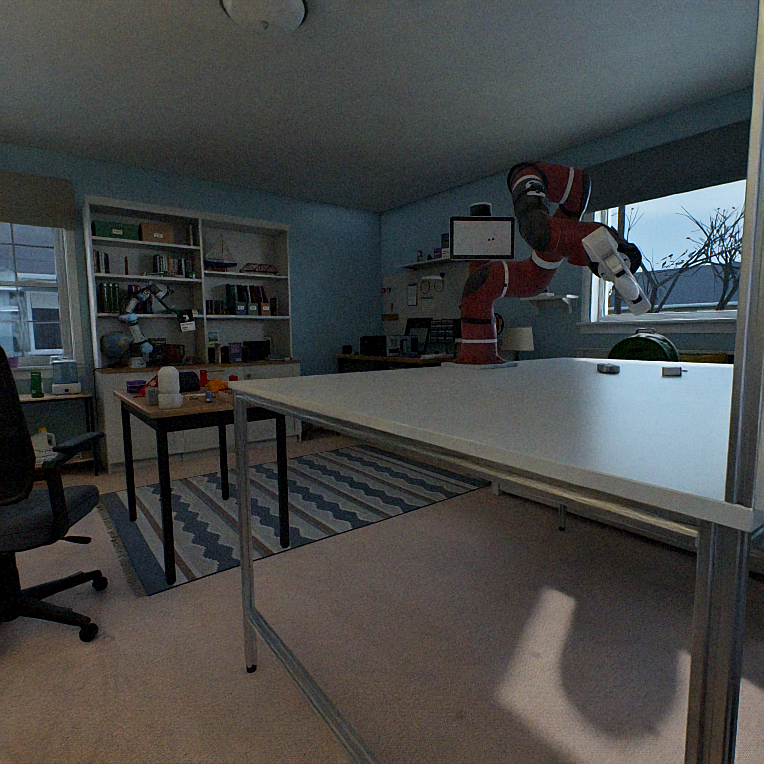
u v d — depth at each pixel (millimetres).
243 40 2211
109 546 2339
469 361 1770
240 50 2289
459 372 1600
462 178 4242
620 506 467
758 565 1944
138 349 3552
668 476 448
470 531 2471
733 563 387
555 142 3450
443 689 1383
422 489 3121
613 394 1018
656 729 1237
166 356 3755
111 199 3492
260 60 2375
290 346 4520
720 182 2792
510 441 596
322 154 3637
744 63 2446
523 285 1696
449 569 2079
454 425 701
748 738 1207
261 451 4187
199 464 3791
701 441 586
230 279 4390
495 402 922
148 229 3728
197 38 2193
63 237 3667
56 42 2212
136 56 2330
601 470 469
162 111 2908
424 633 1640
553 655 1523
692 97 2800
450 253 1771
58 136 3258
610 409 827
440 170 4025
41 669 1483
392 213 5256
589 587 1922
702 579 406
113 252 3790
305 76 2527
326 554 2232
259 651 1556
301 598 1864
